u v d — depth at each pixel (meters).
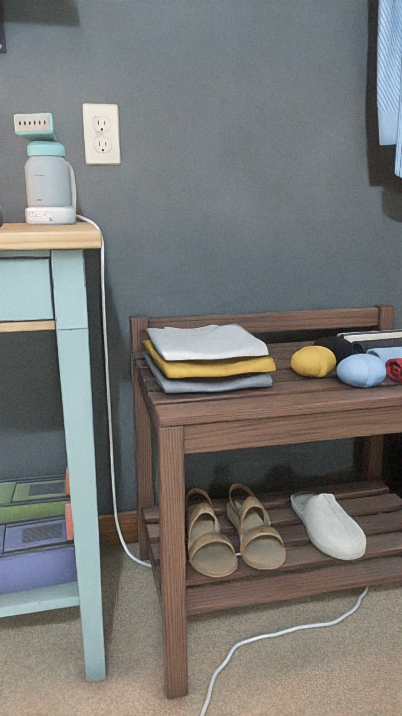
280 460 1.401
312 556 1.070
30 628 1.084
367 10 1.175
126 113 1.121
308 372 0.957
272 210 1.237
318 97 1.198
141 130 1.135
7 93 1.065
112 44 1.084
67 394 0.819
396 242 1.323
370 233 1.302
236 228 1.229
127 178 1.152
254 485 1.402
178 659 0.908
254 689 0.944
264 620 1.101
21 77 1.064
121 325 1.226
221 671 0.981
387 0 1.049
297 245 1.270
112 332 1.225
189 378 0.912
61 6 1.049
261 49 1.148
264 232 1.245
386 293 1.350
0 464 1.243
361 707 0.909
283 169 1.219
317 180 1.243
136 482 1.255
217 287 1.253
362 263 1.317
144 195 1.168
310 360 0.951
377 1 1.175
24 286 0.770
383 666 0.989
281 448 1.393
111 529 1.330
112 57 1.090
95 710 0.906
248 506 1.116
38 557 0.927
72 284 0.781
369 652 1.021
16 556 0.919
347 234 1.290
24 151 1.097
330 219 1.272
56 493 1.120
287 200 1.239
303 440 0.867
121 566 1.269
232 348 0.911
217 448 0.837
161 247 1.203
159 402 0.860
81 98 1.096
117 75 1.100
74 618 1.109
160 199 1.177
